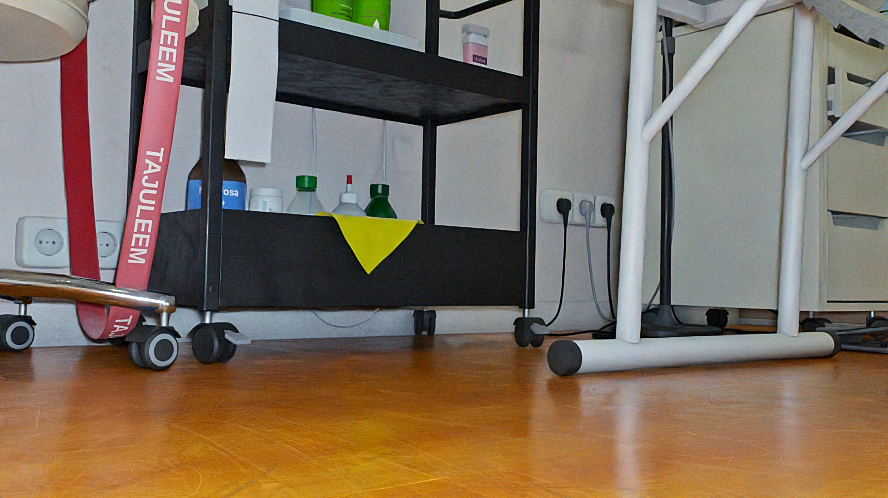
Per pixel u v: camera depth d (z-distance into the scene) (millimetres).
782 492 472
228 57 1262
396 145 1734
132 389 834
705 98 1983
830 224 1777
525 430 652
